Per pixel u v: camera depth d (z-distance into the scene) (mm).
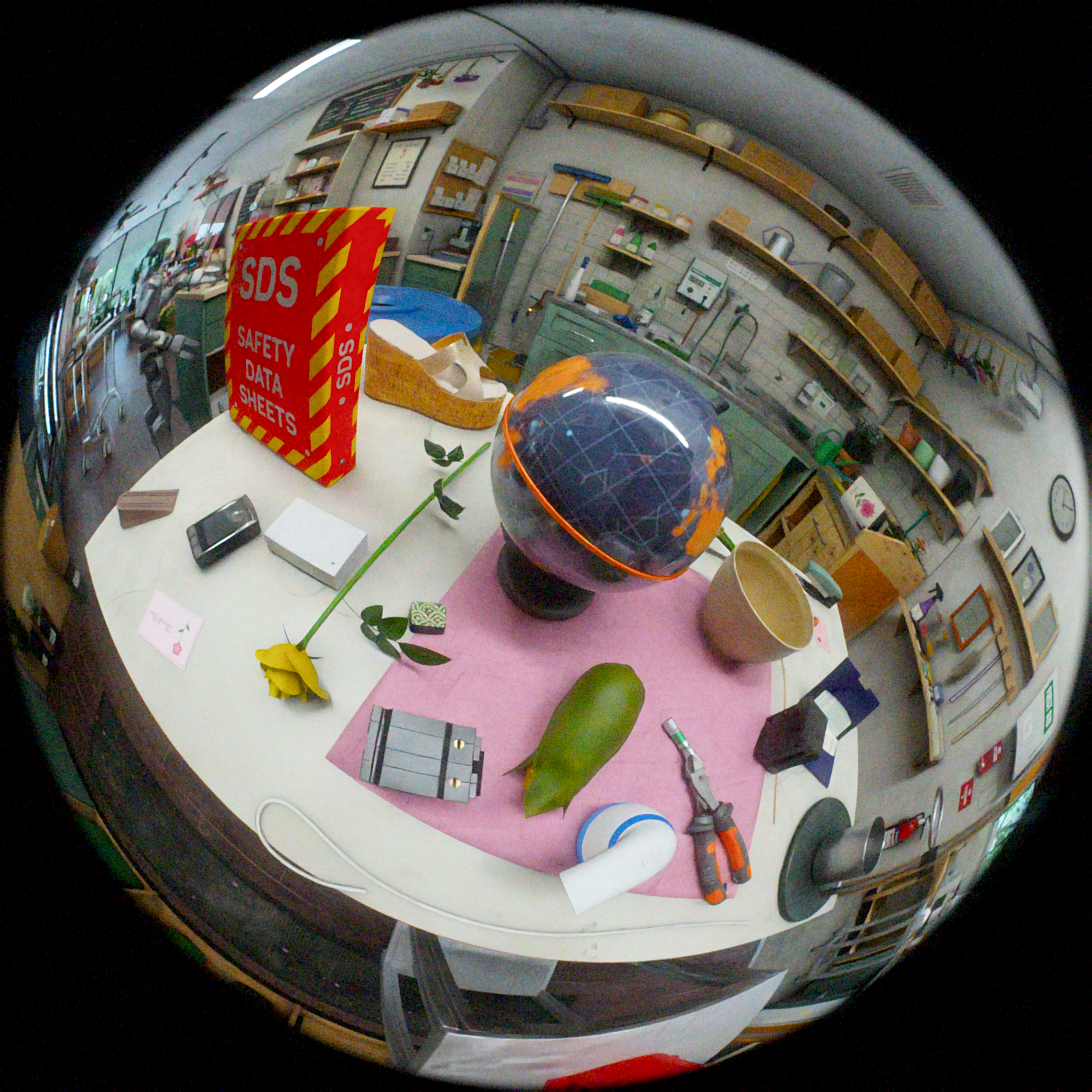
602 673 270
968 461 722
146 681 137
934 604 905
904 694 889
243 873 347
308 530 293
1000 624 373
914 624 916
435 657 266
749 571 457
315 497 347
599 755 233
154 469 248
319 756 201
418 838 190
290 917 317
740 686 398
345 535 308
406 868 169
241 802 138
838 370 1481
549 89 690
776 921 158
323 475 347
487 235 1450
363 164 989
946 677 656
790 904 170
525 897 179
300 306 212
